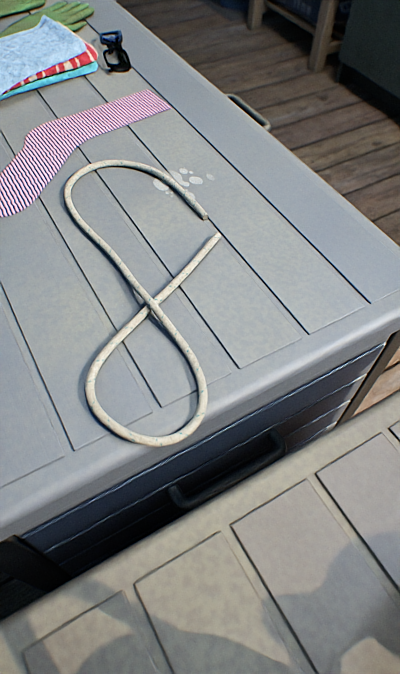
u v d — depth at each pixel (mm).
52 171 627
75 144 664
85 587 347
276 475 399
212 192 611
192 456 519
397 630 333
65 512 456
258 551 362
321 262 542
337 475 398
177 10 2365
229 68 2018
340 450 413
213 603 341
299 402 576
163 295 497
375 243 562
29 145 661
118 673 316
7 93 725
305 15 1993
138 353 465
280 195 610
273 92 1906
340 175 1592
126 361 462
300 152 1665
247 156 659
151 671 317
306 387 546
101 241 542
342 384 617
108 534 578
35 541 465
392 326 515
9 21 903
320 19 1851
